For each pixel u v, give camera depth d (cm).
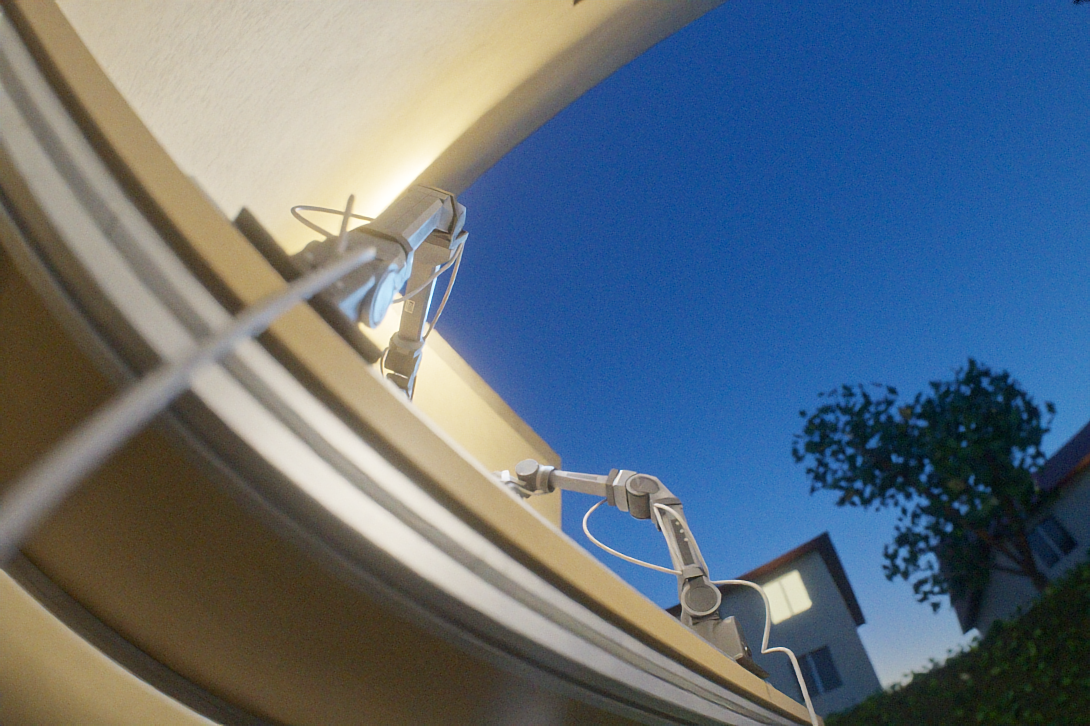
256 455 14.9
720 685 36.6
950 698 243.1
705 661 35.0
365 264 29.5
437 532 21.1
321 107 72.1
